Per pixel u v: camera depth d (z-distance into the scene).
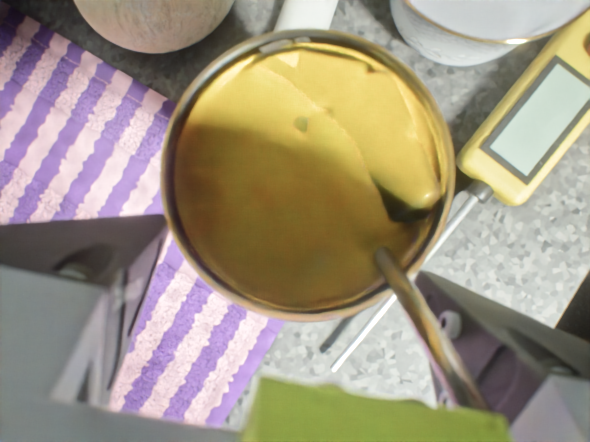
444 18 0.247
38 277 0.072
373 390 0.251
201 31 0.246
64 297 0.070
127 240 0.105
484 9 0.246
